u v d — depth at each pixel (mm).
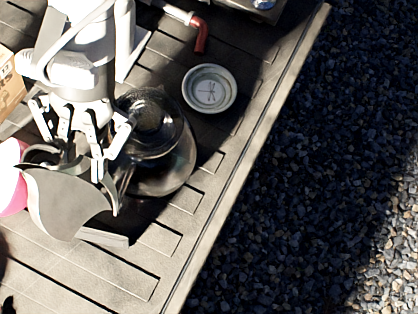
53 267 1039
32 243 1049
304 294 1894
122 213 1076
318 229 1961
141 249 1062
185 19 1193
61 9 660
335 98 2125
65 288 1027
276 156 2036
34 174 754
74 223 809
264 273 1909
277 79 1190
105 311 1020
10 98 1085
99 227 1068
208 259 1901
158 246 1063
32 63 658
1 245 1043
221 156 1126
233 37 1208
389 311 1891
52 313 1015
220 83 1162
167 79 1170
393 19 2246
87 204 815
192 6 1223
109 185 844
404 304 1907
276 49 1208
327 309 1876
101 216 1071
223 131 1146
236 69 1186
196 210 1093
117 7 994
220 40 1207
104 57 699
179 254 1065
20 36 1174
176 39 1200
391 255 1951
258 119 1160
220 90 1158
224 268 1893
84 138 1115
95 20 668
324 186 2012
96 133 763
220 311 1853
